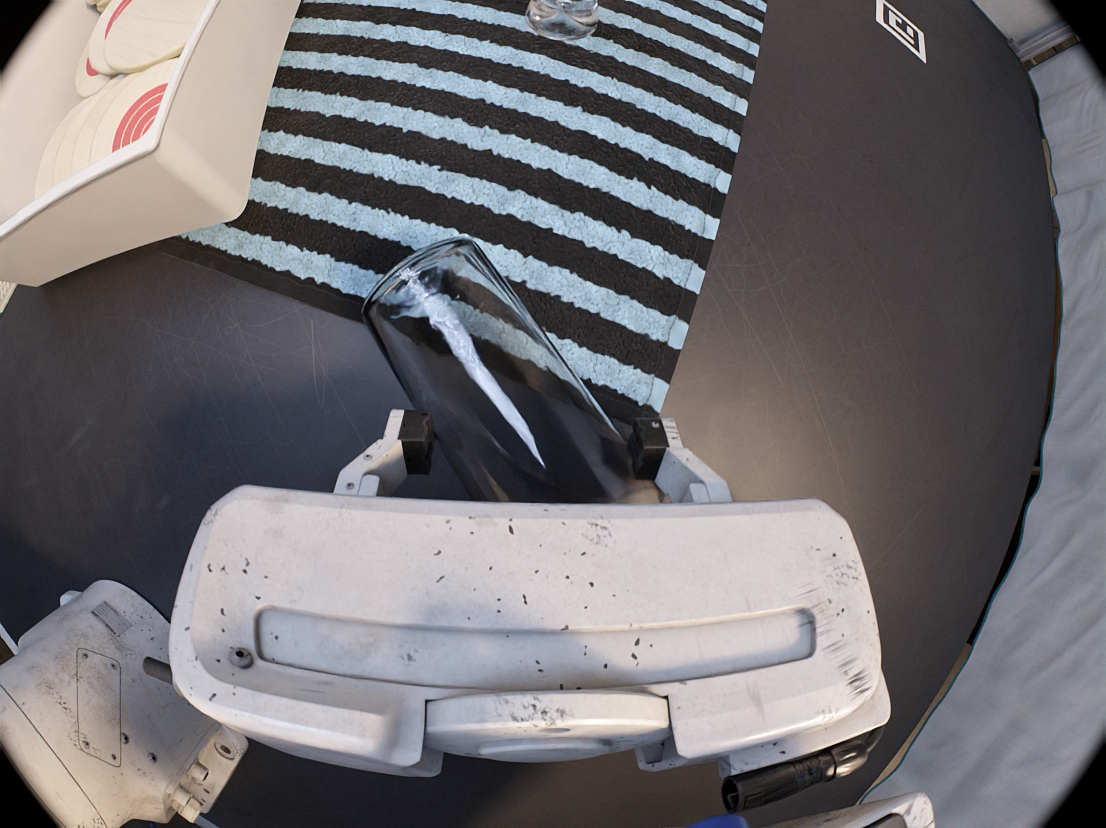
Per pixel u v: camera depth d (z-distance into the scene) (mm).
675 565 119
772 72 236
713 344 236
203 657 78
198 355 210
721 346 236
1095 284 222
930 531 258
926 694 269
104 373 201
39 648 113
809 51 239
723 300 236
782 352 240
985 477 264
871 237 245
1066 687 140
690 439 236
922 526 257
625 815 243
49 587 194
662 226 227
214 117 143
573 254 223
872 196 245
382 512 123
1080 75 167
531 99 219
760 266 237
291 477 217
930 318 252
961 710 241
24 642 116
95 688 127
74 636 141
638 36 223
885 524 252
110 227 154
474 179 218
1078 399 238
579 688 96
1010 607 246
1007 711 190
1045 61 238
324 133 208
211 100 136
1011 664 216
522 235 221
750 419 239
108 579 203
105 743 109
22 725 61
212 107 139
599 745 89
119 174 114
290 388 216
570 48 219
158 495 208
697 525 129
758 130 236
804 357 242
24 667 91
